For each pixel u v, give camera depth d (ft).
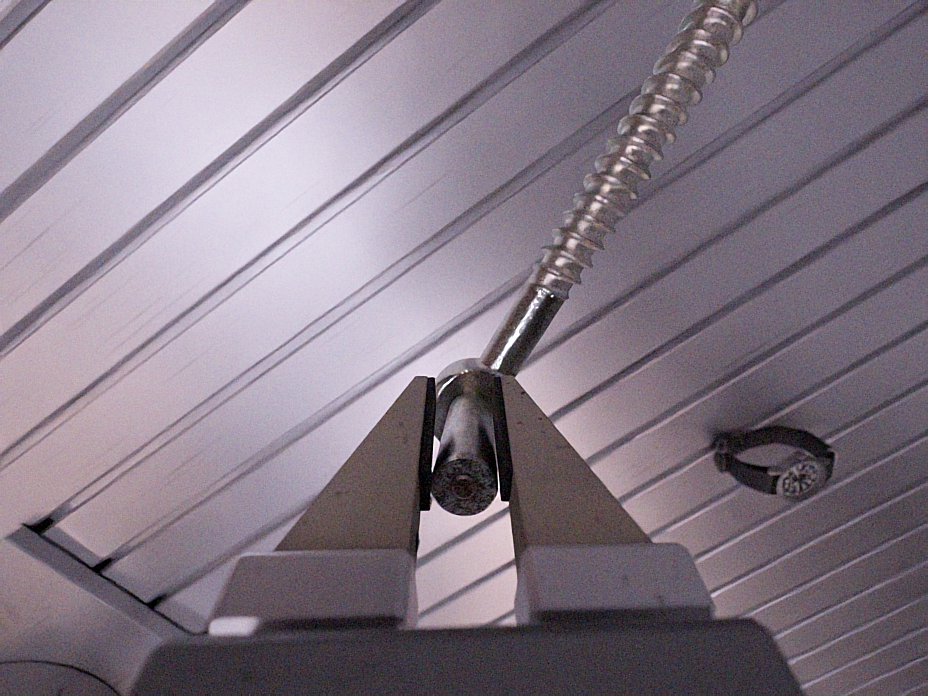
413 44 0.797
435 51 0.804
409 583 0.205
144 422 1.025
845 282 1.047
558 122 0.865
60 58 0.760
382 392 1.049
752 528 1.336
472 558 1.270
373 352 1.010
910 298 1.079
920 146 0.944
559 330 1.029
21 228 0.852
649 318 1.038
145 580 1.197
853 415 1.197
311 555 0.211
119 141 0.813
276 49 0.782
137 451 1.094
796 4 0.826
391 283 0.956
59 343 0.940
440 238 0.966
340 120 0.831
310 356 1.000
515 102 0.846
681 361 1.089
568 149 0.921
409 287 0.961
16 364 0.949
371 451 0.283
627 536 0.234
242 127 0.822
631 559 0.215
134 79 0.784
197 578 1.224
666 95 0.375
